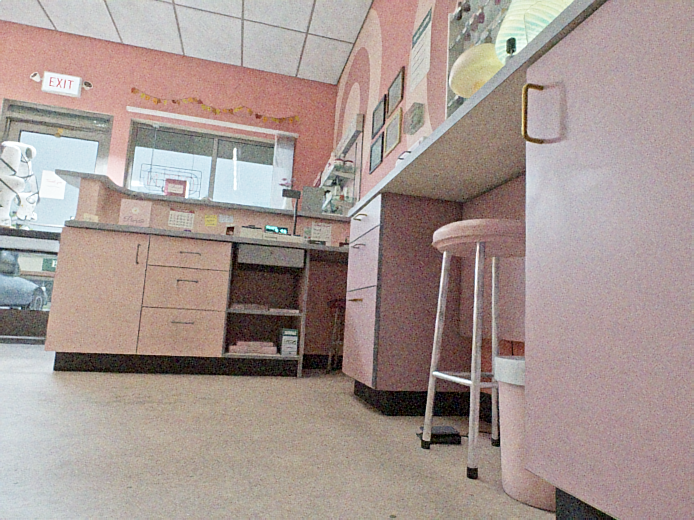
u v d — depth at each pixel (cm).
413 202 168.0
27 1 399.4
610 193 60.5
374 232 168.8
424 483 91.4
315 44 437.7
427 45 244.3
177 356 233.1
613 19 62.7
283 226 296.4
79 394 163.0
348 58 458.9
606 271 60.0
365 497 82.3
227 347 278.7
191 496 78.2
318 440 119.4
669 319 50.7
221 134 479.5
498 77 89.2
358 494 83.6
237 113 478.8
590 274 62.7
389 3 327.4
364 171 355.6
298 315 246.8
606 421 57.9
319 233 302.2
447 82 192.8
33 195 351.8
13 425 116.9
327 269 300.9
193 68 471.9
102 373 218.3
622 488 54.7
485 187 153.7
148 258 228.2
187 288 231.5
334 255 268.2
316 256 276.8
